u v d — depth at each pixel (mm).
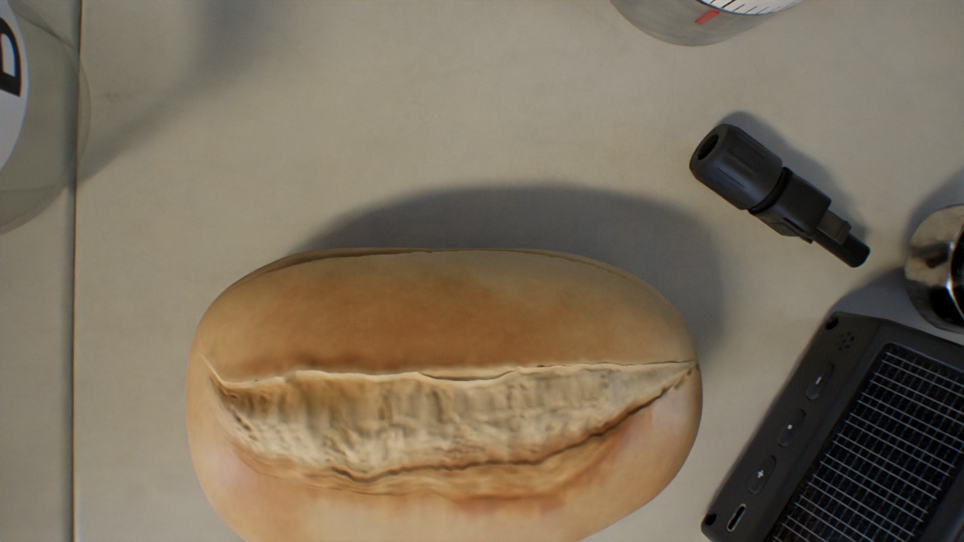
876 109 219
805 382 203
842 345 199
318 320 143
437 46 194
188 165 184
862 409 183
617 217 205
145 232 182
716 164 192
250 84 186
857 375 188
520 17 198
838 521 174
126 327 182
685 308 209
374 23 191
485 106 197
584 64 202
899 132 221
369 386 141
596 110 203
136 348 182
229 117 185
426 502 138
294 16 188
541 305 150
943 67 223
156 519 184
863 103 218
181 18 183
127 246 181
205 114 184
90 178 179
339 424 137
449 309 146
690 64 208
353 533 139
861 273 219
